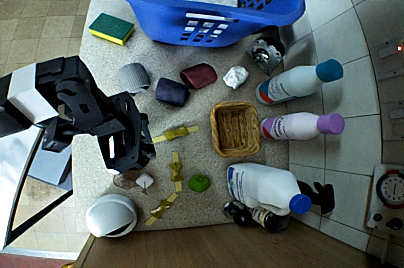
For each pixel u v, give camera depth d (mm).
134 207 452
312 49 487
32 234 1128
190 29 507
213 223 521
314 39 475
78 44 1310
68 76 155
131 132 270
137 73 451
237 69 522
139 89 462
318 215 454
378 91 319
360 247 312
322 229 431
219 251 380
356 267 252
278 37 618
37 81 150
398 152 277
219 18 515
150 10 333
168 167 505
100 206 392
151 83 511
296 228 467
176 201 503
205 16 503
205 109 539
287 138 470
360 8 320
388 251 250
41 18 1246
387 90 299
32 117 159
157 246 401
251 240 424
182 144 518
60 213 1200
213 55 557
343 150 404
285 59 605
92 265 304
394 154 285
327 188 370
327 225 419
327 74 344
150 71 513
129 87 449
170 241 427
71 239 1196
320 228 439
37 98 148
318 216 453
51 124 248
